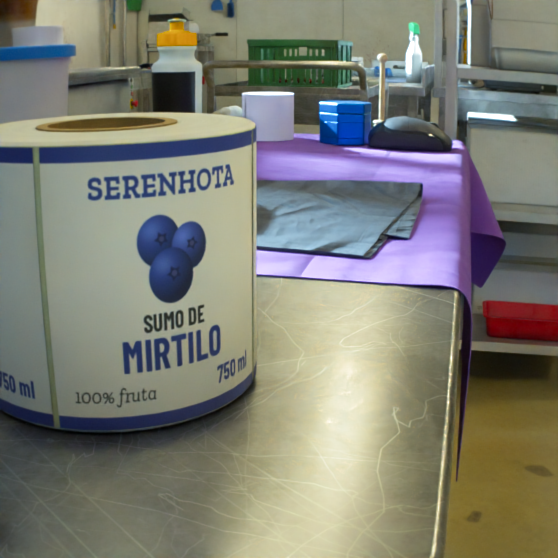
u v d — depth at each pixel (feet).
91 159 0.716
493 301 8.252
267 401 0.882
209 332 0.818
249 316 0.884
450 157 2.789
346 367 0.976
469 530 5.520
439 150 2.971
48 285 0.752
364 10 20.460
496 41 7.724
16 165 0.726
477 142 7.601
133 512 0.660
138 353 0.778
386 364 0.985
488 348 7.771
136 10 21.393
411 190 1.994
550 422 7.168
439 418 0.838
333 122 3.087
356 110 3.066
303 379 0.941
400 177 2.369
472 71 7.080
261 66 7.706
